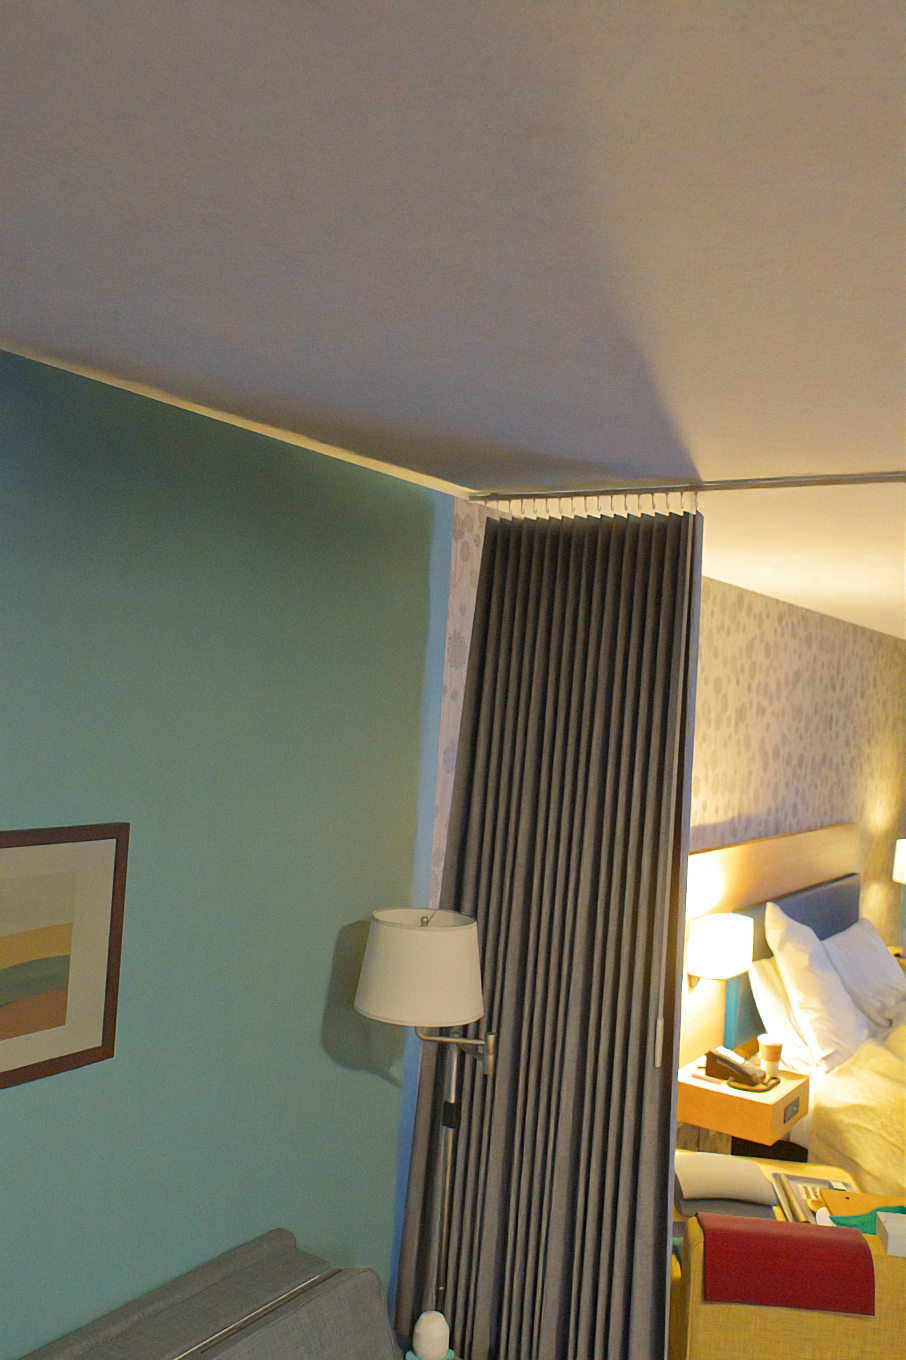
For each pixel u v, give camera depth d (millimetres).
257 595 2602
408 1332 3176
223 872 2556
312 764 2784
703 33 962
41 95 1137
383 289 1613
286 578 2678
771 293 1536
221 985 2568
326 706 2817
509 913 3076
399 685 3057
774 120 1093
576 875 2978
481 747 3144
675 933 2865
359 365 1996
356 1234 3016
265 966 2682
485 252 1456
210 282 1631
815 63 996
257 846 2641
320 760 2808
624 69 1022
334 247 1472
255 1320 2314
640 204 1290
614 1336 2828
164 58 1054
